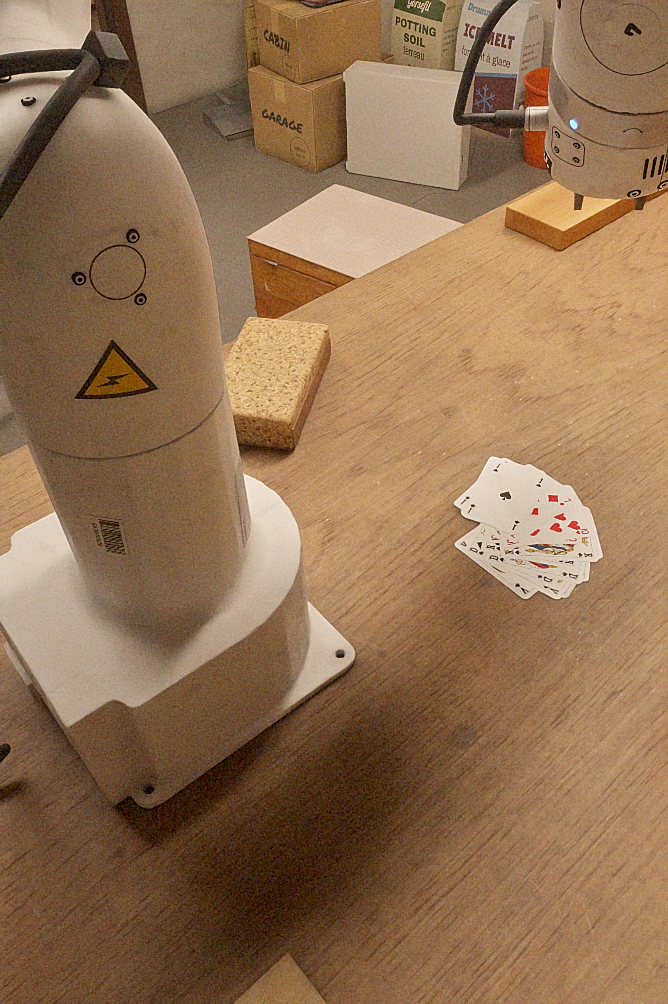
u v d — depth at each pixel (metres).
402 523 0.495
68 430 0.276
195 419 0.293
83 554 0.335
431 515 0.498
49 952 0.337
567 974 0.324
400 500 0.508
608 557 0.471
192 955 0.334
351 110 2.700
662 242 0.712
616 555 0.471
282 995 0.319
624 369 0.591
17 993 0.327
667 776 0.379
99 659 0.345
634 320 0.632
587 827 0.364
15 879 0.358
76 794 0.384
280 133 2.881
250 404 0.533
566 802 0.372
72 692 0.334
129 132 0.234
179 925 0.342
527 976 0.324
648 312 0.639
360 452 0.540
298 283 1.437
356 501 0.509
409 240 1.423
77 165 0.222
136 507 0.304
